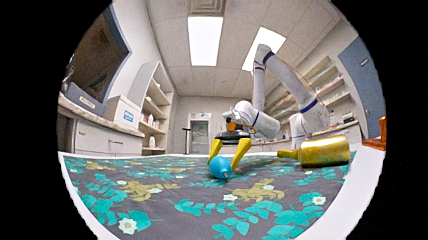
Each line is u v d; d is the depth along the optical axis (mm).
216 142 316
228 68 2064
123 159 257
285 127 2346
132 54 639
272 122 385
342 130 499
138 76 874
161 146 1545
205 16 785
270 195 103
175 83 2471
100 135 226
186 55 1582
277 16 616
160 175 193
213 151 287
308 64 1249
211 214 74
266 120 387
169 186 138
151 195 89
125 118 487
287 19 594
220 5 590
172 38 1097
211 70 2121
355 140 282
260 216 63
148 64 937
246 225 53
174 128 2915
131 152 521
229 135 310
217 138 336
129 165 204
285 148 1652
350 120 416
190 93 3095
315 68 1010
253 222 56
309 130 456
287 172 192
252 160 526
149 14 426
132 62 707
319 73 1037
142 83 861
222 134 331
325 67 834
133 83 841
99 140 216
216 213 76
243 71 2147
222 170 188
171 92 1811
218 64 1932
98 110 217
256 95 574
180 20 775
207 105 3259
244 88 2891
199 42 1309
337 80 578
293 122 604
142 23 457
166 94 1785
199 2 505
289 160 348
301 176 138
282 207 67
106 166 110
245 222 58
